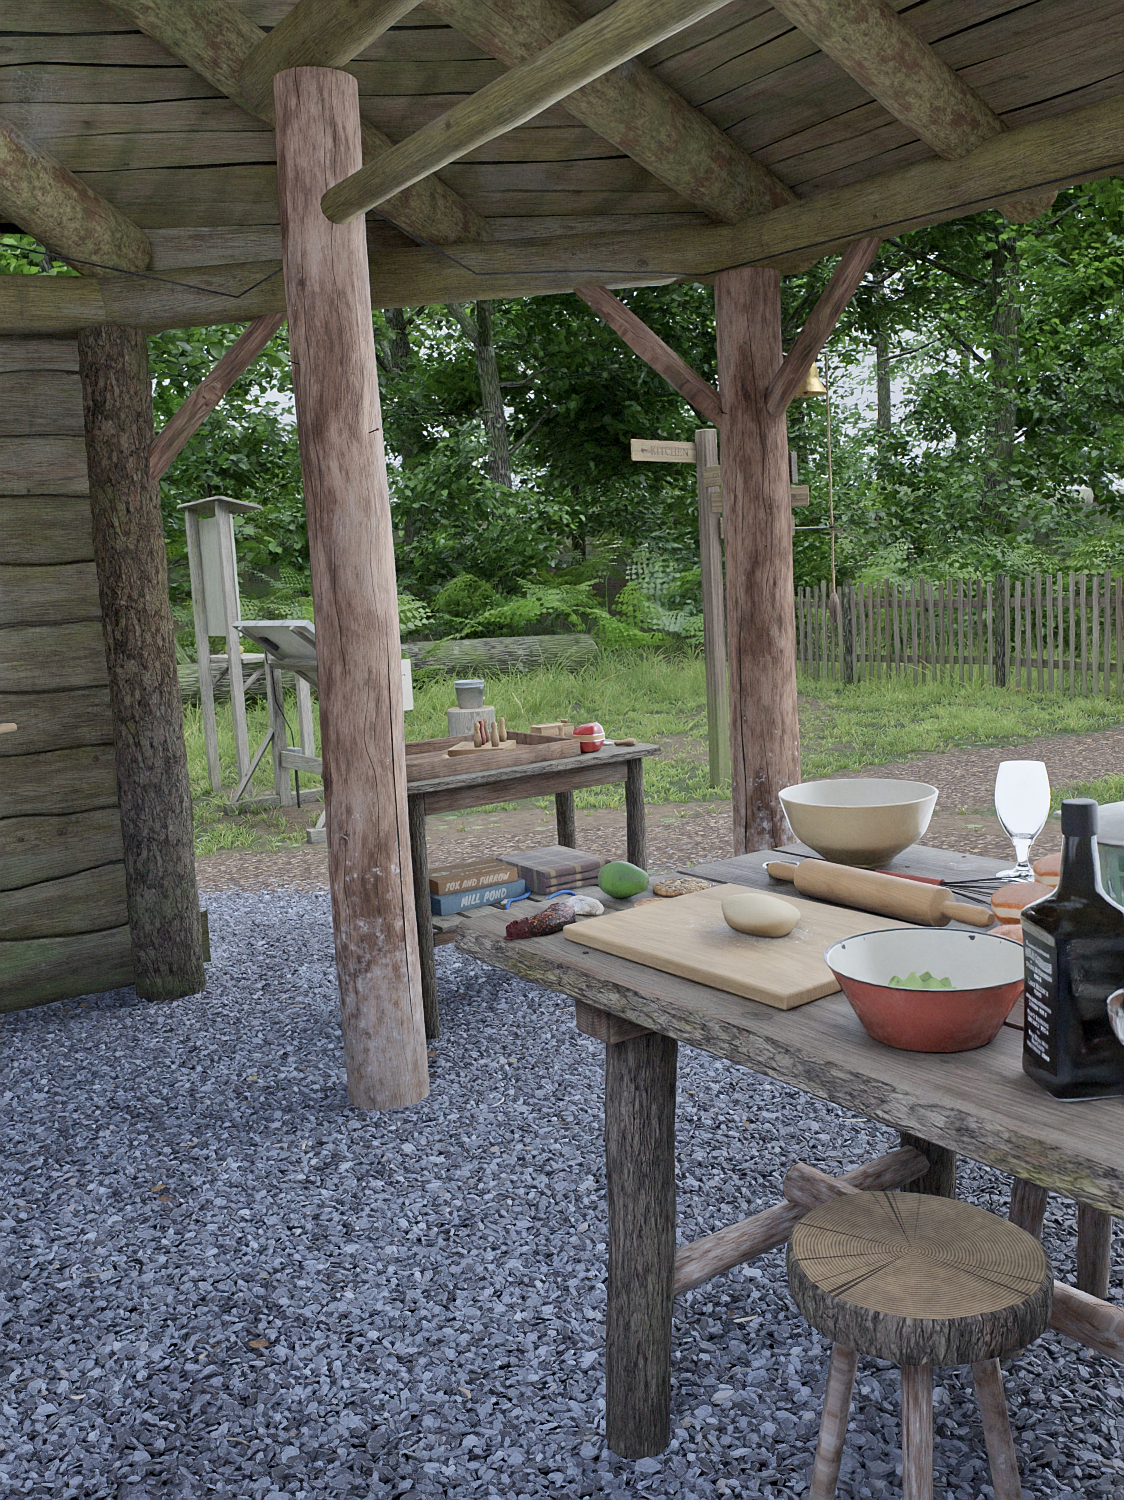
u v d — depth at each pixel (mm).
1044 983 1155
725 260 3880
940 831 5761
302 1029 3631
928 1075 1224
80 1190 2716
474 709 7939
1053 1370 1922
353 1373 2024
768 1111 2931
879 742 8379
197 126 3451
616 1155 1729
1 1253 2450
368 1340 2120
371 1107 3053
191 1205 2607
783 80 3411
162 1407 1948
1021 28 3011
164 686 3894
